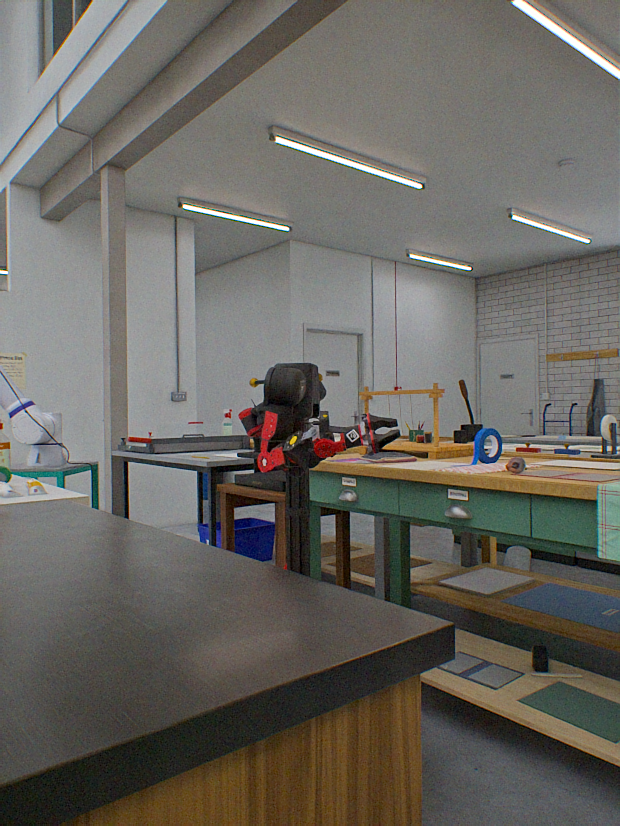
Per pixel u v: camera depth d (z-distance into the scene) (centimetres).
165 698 43.4
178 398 598.6
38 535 101.8
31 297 518.7
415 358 820.0
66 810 35.7
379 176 505.9
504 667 221.7
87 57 366.9
